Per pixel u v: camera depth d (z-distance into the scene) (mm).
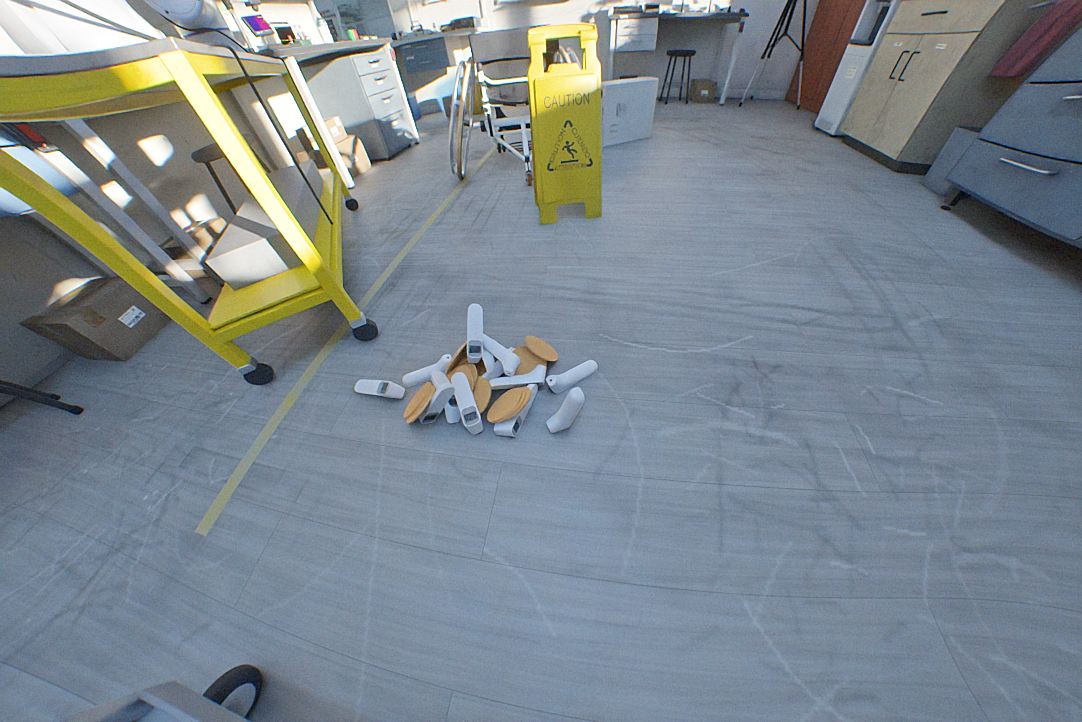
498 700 362
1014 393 564
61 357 939
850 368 665
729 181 1445
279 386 775
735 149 1798
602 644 397
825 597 397
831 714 309
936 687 307
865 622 367
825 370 668
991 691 299
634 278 957
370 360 811
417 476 588
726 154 1735
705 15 2275
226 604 443
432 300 967
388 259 1174
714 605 414
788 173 1495
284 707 354
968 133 1114
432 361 790
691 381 684
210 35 768
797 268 935
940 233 1040
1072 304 727
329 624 428
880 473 503
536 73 912
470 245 1186
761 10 2497
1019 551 384
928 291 818
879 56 1462
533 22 2885
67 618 422
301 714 349
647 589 438
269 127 1715
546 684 371
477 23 2674
